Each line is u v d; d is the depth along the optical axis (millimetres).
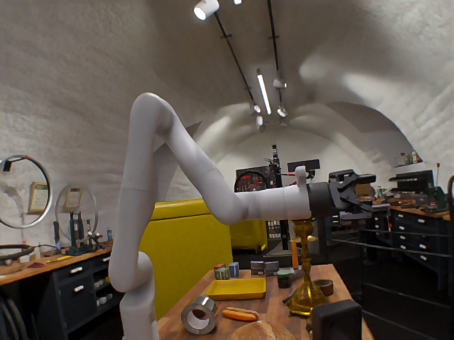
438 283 2062
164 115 595
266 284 1178
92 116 2584
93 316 2101
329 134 6341
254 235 4909
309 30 2446
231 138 6661
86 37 1829
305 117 5719
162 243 1865
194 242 1955
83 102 2351
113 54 2168
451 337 1027
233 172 7530
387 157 4506
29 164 2119
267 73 3646
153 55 2476
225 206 509
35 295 1838
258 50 2993
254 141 7442
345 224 448
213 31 2482
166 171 5277
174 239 1903
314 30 2424
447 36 1535
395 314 1855
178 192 5834
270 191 520
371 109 4240
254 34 2624
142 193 572
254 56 3131
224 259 2018
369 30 2078
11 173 1964
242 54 3037
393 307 1982
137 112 577
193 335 759
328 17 2145
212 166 562
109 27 1881
